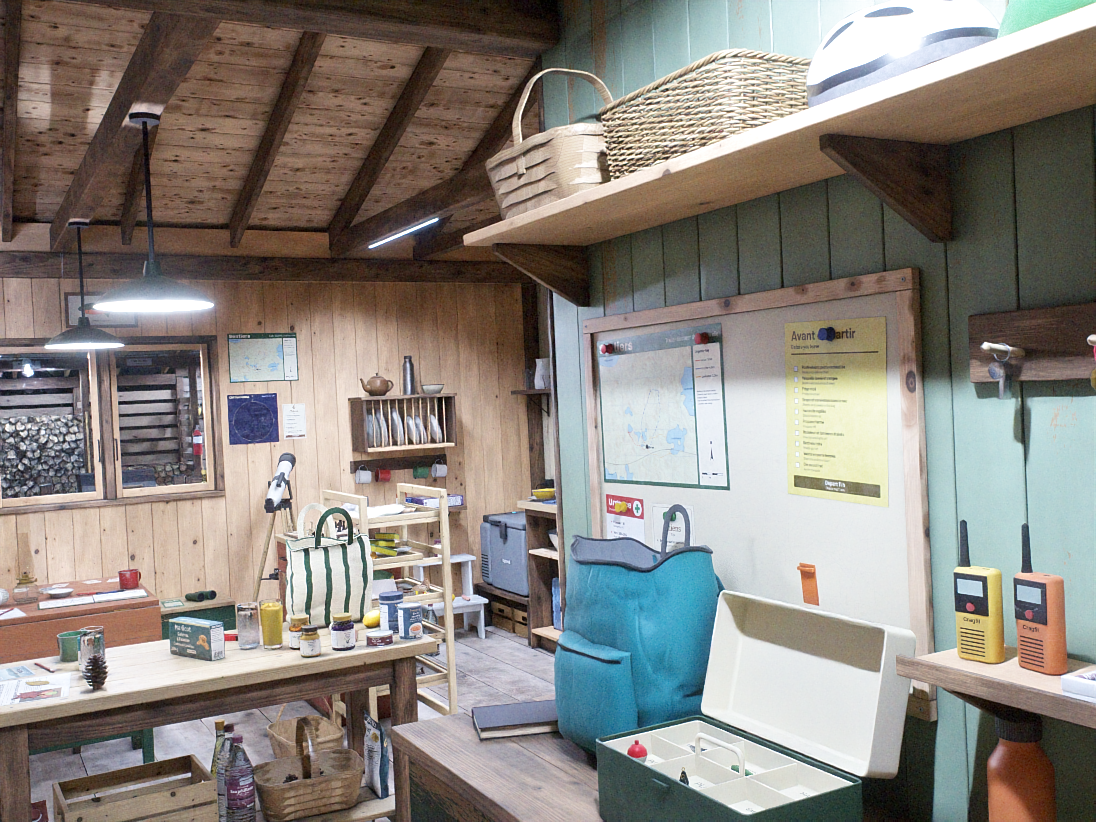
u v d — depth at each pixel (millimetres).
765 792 1427
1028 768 1263
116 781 3351
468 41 2297
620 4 2133
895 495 1551
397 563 4619
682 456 2002
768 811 1325
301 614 3395
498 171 2082
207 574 6351
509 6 2283
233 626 6072
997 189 1388
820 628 1608
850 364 1615
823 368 1665
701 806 1388
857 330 1599
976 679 1242
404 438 6941
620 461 2191
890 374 1548
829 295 1636
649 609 1759
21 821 2855
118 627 4472
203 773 3305
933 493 1503
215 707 3117
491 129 6009
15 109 4818
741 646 1751
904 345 1512
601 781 1608
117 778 3353
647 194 1709
